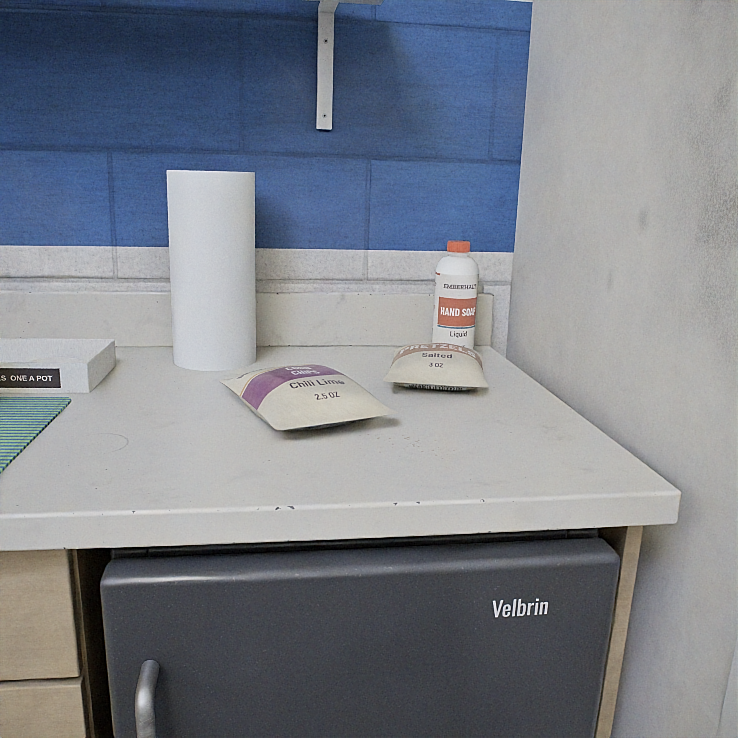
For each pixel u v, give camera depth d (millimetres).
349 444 764
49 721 673
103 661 751
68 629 651
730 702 641
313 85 1111
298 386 806
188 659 633
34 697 665
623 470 715
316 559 647
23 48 1040
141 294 1135
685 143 719
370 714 675
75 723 678
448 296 1118
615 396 872
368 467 705
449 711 688
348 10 1090
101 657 743
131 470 679
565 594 671
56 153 1084
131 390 927
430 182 1176
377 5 1094
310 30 1090
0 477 653
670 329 752
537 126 1111
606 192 890
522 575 659
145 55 1066
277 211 1153
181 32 1065
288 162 1136
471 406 905
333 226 1172
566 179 1007
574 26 973
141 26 1055
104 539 600
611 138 875
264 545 672
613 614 758
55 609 644
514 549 675
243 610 628
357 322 1197
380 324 1203
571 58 984
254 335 1074
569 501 654
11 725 669
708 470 687
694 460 710
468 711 691
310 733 672
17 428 768
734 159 643
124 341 1150
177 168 1115
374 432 802
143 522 601
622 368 854
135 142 1096
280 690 654
